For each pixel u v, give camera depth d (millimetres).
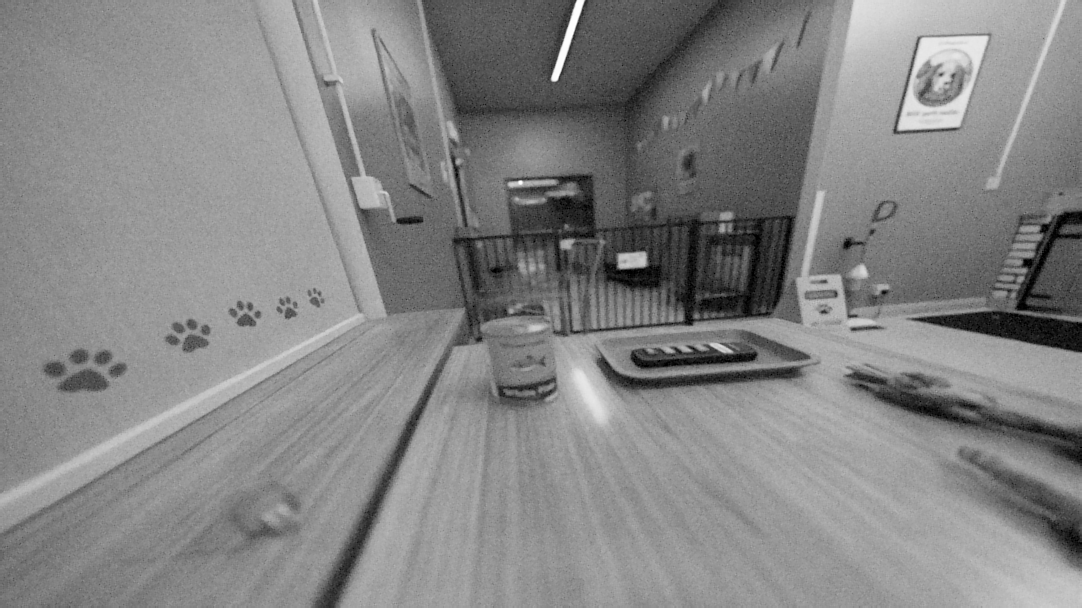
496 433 297
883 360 391
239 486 255
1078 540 168
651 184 4375
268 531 212
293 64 652
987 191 2244
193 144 426
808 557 169
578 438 281
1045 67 1990
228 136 486
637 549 179
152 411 332
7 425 238
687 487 220
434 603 159
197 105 443
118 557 200
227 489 253
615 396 349
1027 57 1961
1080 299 2184
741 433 273
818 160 2107
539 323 344
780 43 2248
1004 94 2026
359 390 416
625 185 5206
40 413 255
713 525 191
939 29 1868
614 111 4819
